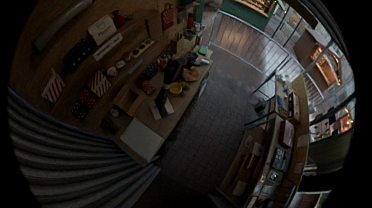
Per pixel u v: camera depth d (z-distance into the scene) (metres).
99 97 0.631
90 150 0.585
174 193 1.335
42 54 0.167
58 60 0.296
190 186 1.396
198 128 1.813
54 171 0.143
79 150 0.462
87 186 0.263
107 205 0.246
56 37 0.212
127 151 0.821
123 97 0.922
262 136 1.336
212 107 1.982
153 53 1.167
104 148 0.806
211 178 1.461
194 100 2.024
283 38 4.308
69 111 0.504
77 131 0.620
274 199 0.552
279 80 1.265
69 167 0.262
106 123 0.802
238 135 1.774
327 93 2.989
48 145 0.209
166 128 0.929
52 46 0.215
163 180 1.424
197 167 1.542
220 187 1.278
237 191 0.999
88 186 0.269
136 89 1.074
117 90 0.951
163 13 0.835
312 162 0.706
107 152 0.811
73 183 0.202
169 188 1.370
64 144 0.344
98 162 0.533
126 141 0.844
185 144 1.695
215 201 1.054
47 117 0.310
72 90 0.482
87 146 0.578
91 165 0.447
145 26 0.806
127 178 0.627
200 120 1.872
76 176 0.256
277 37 4.046
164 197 1.293
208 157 1.613
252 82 2.298
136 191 0.551
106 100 0.865
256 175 0.841
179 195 1.322
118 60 0.775
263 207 0.528
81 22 0.313
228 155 1.626
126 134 0.869
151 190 1.332
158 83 1.112
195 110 1.944
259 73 2.457
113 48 0.660
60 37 0.239
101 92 0.616
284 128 0.850
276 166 0.704
